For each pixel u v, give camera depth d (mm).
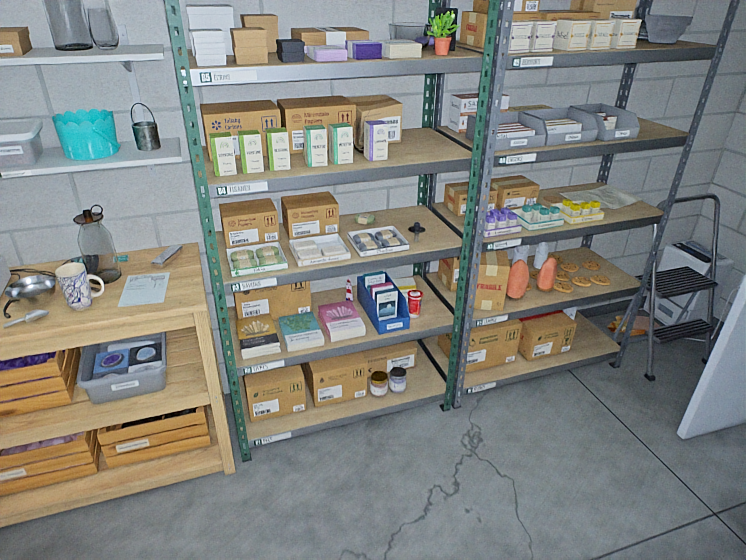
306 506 2083
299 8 1883
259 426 2286
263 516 2044
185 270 1975
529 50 1840
